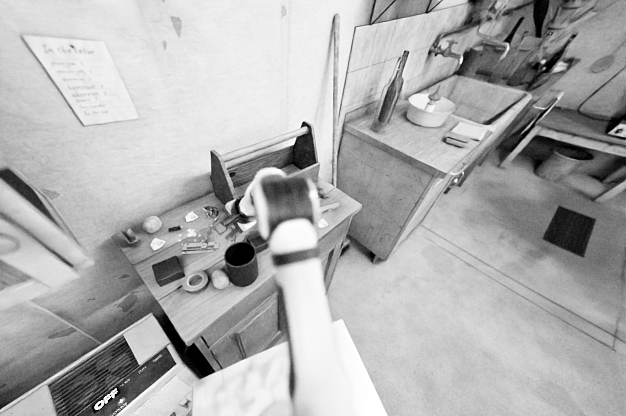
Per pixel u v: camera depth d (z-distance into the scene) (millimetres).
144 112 661
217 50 703
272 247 266
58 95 553
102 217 737
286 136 857
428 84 1888
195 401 540
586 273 1913
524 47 2225
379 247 1639
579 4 2143
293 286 251
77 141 608
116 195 727
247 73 798
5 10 476
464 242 1999
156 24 593
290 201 256
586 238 2155
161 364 800
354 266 1738
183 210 853
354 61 1124
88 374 783
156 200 817
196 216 827
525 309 1662
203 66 699
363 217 1603
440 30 1551
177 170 809
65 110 570
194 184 883
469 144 1296
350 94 1237
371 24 1071
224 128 845
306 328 247
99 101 590
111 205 734
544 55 2498
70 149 608
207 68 708
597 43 2443
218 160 714
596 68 2486
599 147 2335
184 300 645
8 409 734
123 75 599
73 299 831
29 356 856
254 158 1021
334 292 1587
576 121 2465
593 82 2539
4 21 480
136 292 988
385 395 1254
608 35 2401
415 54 1491
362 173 1428
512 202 2406
